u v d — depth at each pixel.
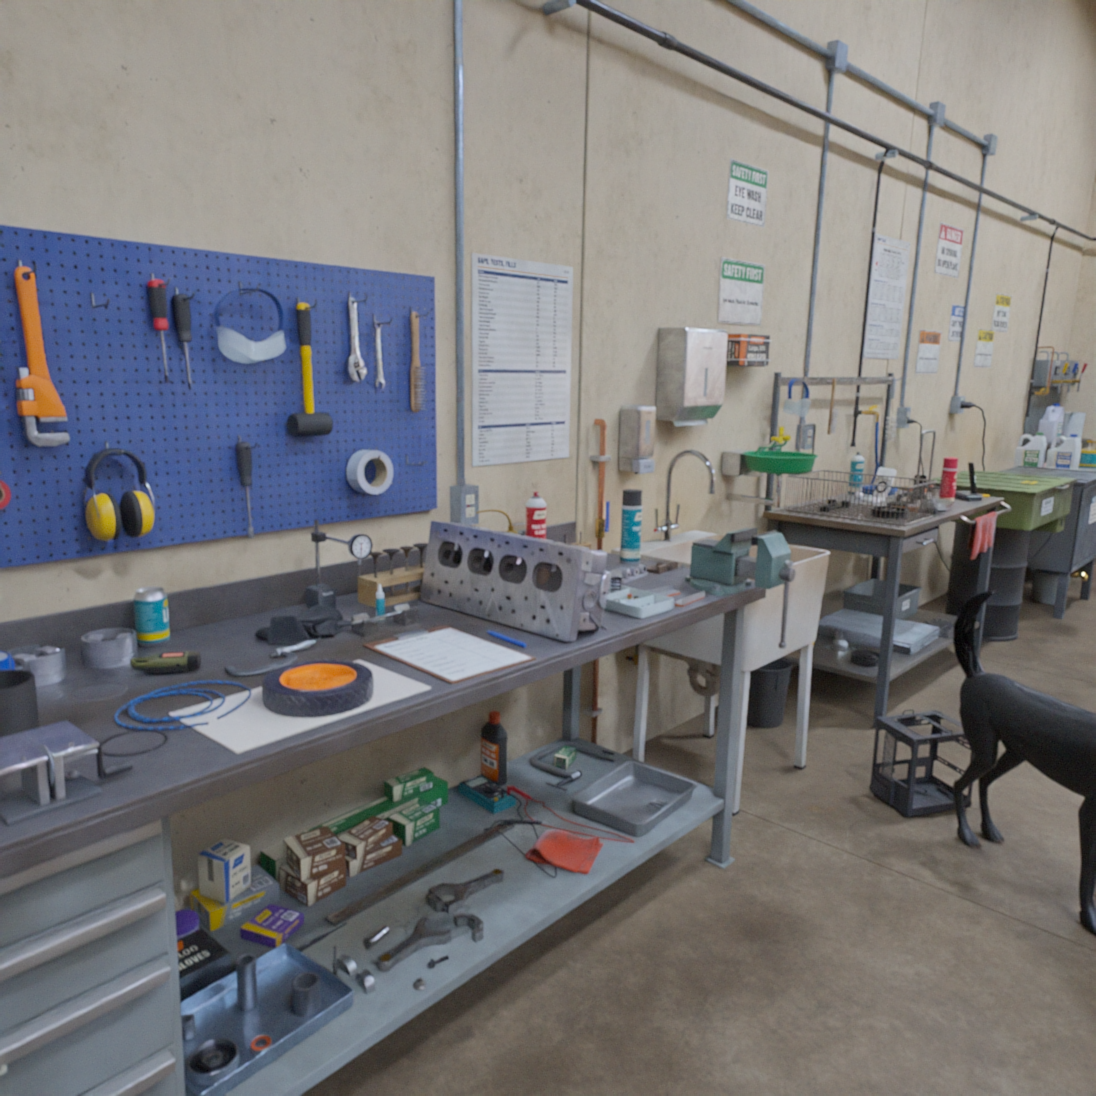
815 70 3.860
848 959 2.359
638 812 2.637
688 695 3.877
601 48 2.865
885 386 4.943
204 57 1.957
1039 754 2.599
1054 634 5.303
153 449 1.971
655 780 2.813
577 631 2.106
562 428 2.995
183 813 2.184
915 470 5.464
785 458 3.531
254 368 2.117
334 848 2.205
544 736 3.178
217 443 2.077
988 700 2.780
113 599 1.980
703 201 3.403
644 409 3.168
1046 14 5.855
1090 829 2.471
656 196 3.186
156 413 1.964
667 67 3.123
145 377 1.936
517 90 2.629
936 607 5.850
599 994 2.207
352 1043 1.746
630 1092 1.920
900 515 3.865
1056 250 6.883
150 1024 1.401
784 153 3.780
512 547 2.131
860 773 3.430
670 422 3.464
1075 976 2.327
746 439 3.914
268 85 2.070
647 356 3.290
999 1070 2.013
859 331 4.586
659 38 2.955
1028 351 6.779
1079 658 4.871
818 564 3.207
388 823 2.392
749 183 3.615
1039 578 5.987
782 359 4.041
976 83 5.195
